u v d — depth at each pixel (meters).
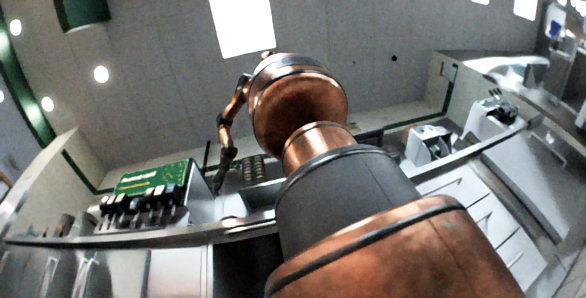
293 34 2.131
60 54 1.471
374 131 2.061
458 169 0.883
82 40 1.510
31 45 1.212
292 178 0.389
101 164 2.424
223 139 1.129
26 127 1.701
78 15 1.028
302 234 0.304
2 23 0.777
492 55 2.396
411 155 1.709
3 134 1.520
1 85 1.185
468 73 2.008
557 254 0.396
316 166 0.365
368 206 0.276
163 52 1.915
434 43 2.470
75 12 0.985
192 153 2.627
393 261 0.173
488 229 0.600
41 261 0.591
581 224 0.401
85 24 1.136
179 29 1.826
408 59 2.560
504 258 0.483
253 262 1.055
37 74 1.439
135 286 0.600
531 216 0.579
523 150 0.838
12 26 0.920
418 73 2.726
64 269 0.595
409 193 0.298
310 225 0.301
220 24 1.900
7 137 1.592
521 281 0.383
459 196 0.763
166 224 1.197
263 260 1.059
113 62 1.789
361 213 0.271
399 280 0.157
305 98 0.649
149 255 0.739
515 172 0.744
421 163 1.581
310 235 0.291
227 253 0.944
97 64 1.730
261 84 0.682
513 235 0.533
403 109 2.843
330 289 0.182
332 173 0.341
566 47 1.846
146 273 0.669
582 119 0.696
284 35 2.120
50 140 1.842
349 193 0.302
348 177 0.325
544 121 1.116
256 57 2.202
